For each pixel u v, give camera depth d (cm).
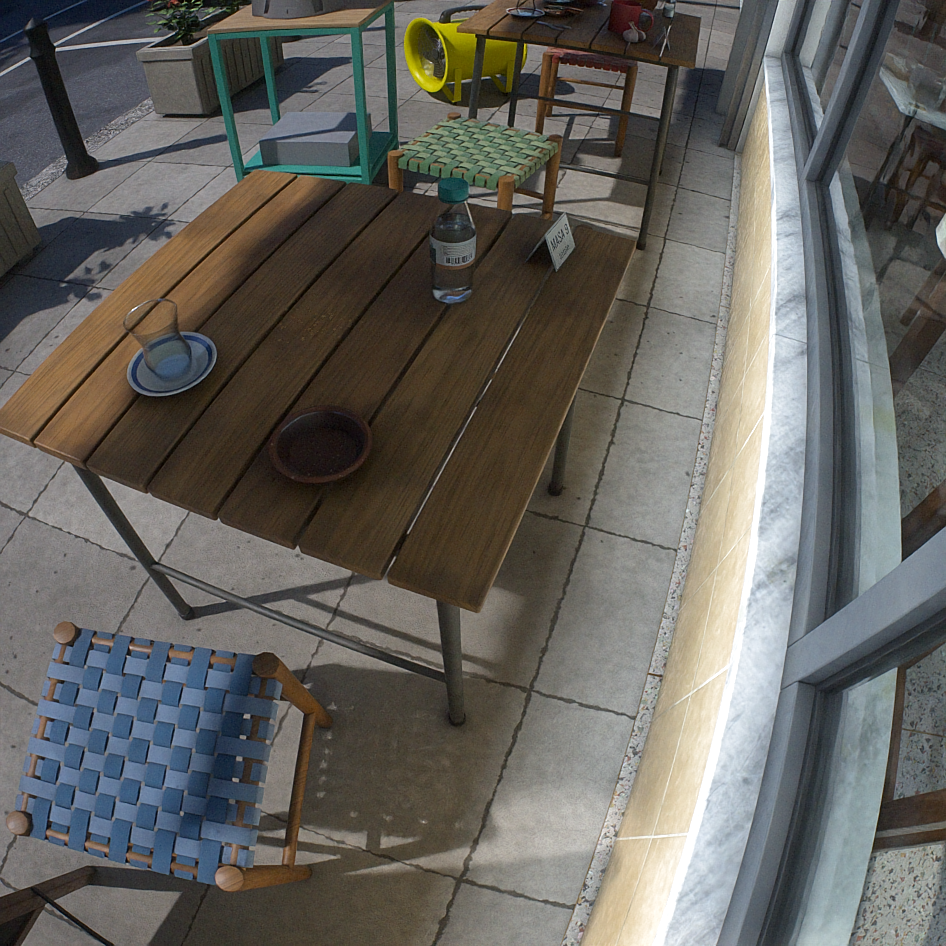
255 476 65.7
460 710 110.1
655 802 92.9
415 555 61.4
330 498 64.6
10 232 182.7
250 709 79.1
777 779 62.7
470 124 167.7
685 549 141.2
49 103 198.9
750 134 230.9
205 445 67.7
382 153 209.3
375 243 88.1
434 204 94.2
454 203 68.3
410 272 84.4
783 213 132.6
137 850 67.3
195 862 67.5
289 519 63.0
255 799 72.9
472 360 75.6
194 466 66.2
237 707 79.1
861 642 57.1
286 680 86.1
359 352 75.8
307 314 79.5
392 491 65.3
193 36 245.1
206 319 79.3
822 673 65.4
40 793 69.5
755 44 209.7
